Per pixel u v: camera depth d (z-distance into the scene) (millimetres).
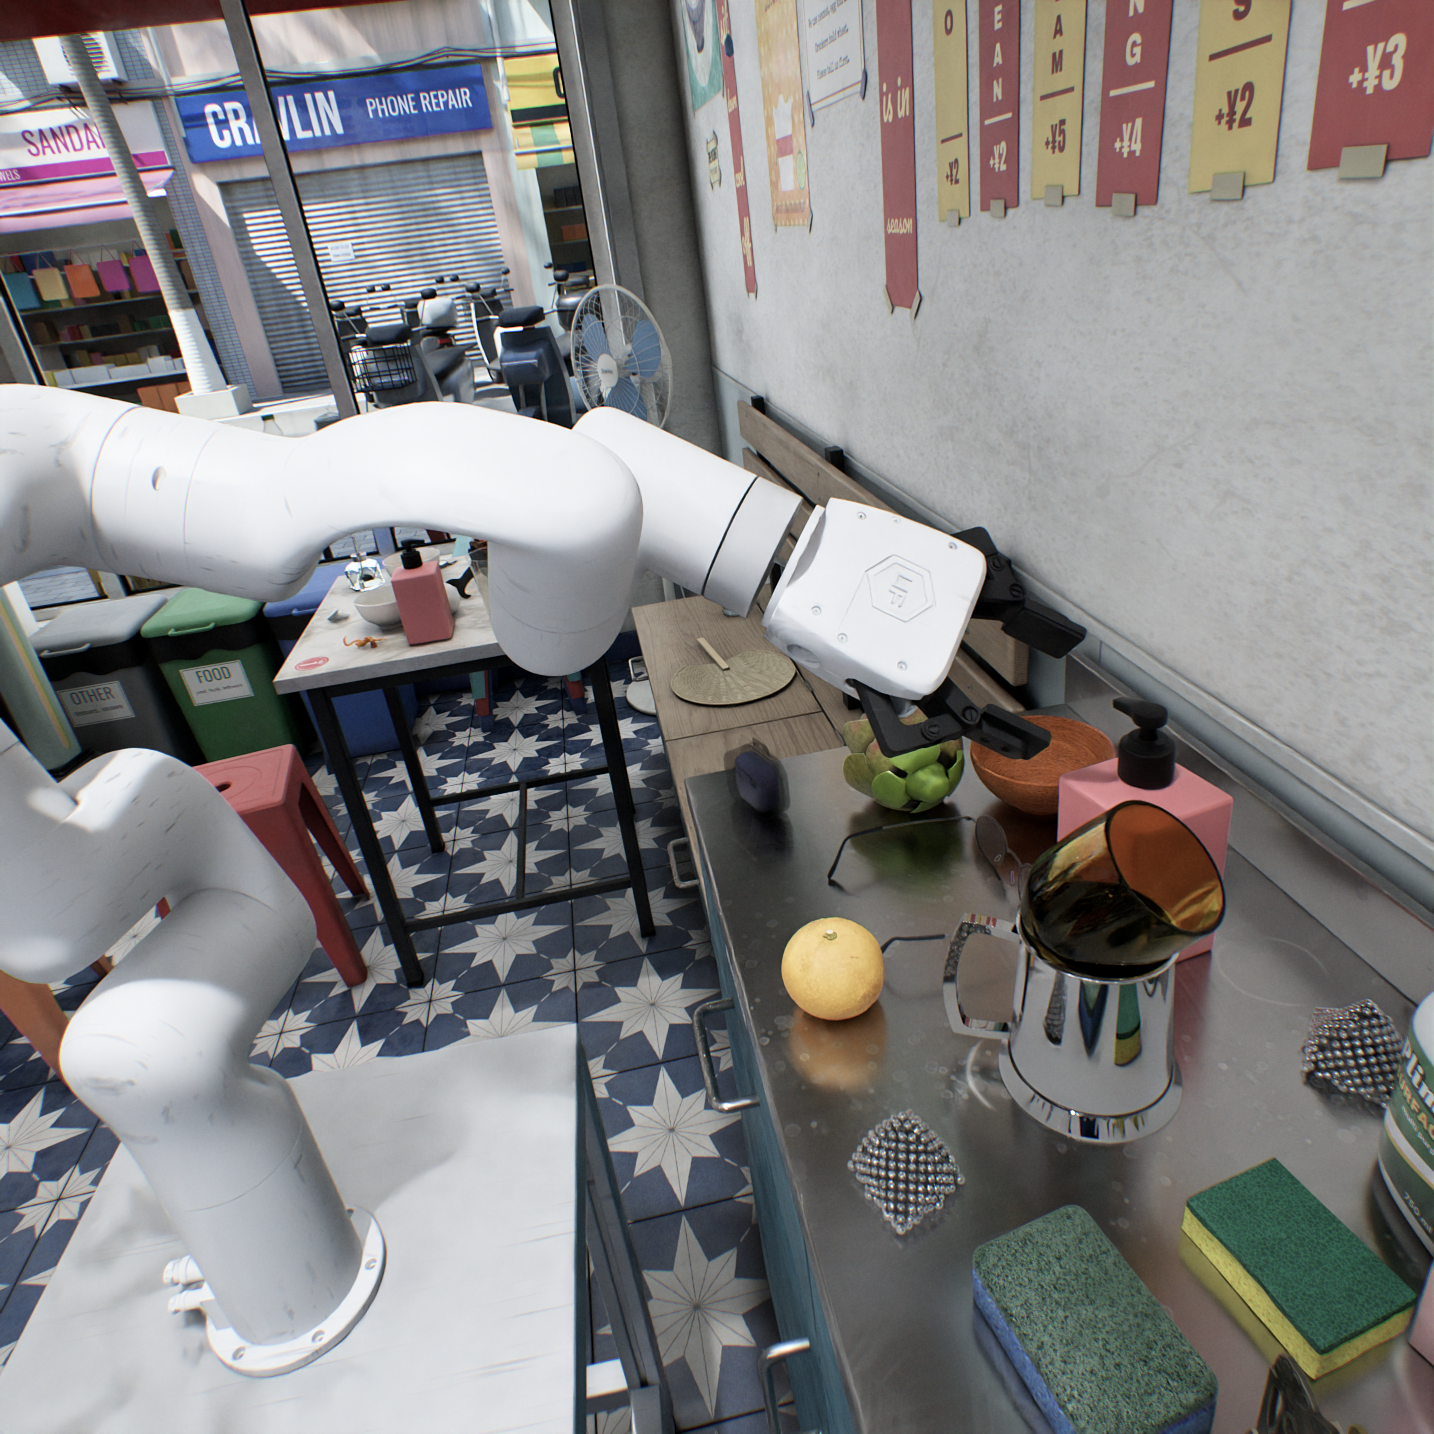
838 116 1438
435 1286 705
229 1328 684
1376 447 579
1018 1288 442
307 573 481
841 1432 561
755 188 2050
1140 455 825
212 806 636
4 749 532
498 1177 782
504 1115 838
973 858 785
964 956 685
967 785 883
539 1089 859
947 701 515
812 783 919
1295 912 684
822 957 621
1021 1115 561
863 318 1495
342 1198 782
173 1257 752
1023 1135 549
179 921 618
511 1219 746
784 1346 694
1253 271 654
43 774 552
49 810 541
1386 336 558
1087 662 945
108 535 450
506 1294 693
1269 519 682
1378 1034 540
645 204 2865
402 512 421
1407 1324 435
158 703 2848
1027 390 1006
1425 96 506
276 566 455
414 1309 691
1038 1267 449
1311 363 618
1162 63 704
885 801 830
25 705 2460
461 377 6868
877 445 1542
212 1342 677
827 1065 612
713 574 520
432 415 440
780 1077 608
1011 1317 431
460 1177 786
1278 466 664
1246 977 635
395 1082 887
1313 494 636
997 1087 581
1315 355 613
